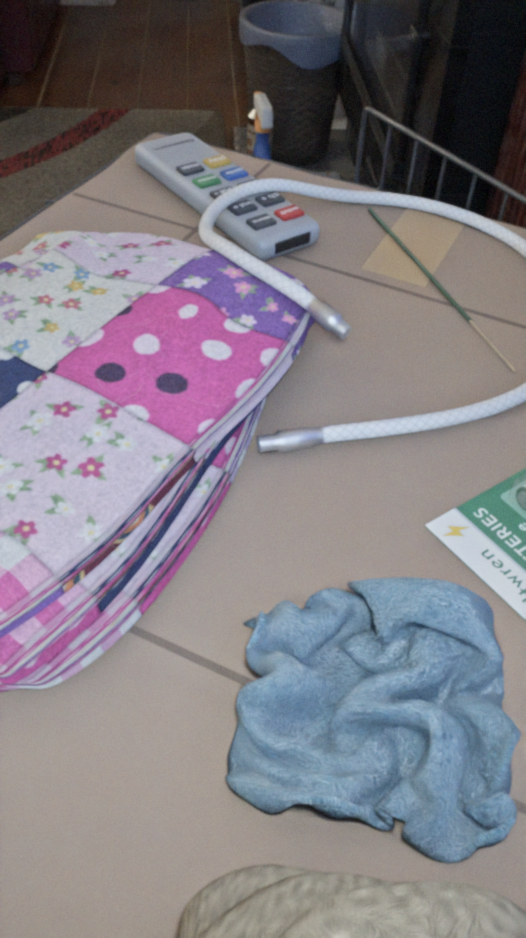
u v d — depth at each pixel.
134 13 2.909
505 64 1.084
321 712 0.334
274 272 0.482
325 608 0.353
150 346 0.440
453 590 0.332
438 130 1.084
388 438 0.463
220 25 2.857
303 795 0.292
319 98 1.875
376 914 0.180
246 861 0.300
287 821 0.311
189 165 0.639
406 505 0.428
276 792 0.297
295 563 0.398
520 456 0.458
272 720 0.325
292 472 0.441
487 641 0.324
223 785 0.320
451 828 0.305
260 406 0.461
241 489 0.431
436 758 0.299
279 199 0.608
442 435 0.467
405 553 0.405
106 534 0.361
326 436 0.449
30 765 0.322
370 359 0.513
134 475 0.384
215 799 0.316
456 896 0.189
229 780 0.312
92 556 0.353
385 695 0.321
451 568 0.400
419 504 0.429
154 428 0.405
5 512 0.365
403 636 0.344
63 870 0.295
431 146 0.843
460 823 0.307
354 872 0.299
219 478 0.420
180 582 0.387
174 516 0.392
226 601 0.381
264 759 0.311
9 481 0.378
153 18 2.880
